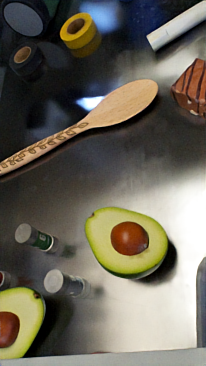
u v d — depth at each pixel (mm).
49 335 352
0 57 616
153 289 323
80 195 410
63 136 448
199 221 330
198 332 245
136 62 463
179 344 293
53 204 424
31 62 553
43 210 428
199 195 341
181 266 320
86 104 473
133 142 407
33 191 450
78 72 511
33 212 434
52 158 459
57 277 310
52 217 416
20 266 407
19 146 501
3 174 483
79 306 350
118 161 406
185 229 333
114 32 512
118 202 381
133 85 431
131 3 522
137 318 318
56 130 479
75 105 483
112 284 344
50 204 426
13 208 453
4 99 571
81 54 527
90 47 524
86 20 525
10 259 419
